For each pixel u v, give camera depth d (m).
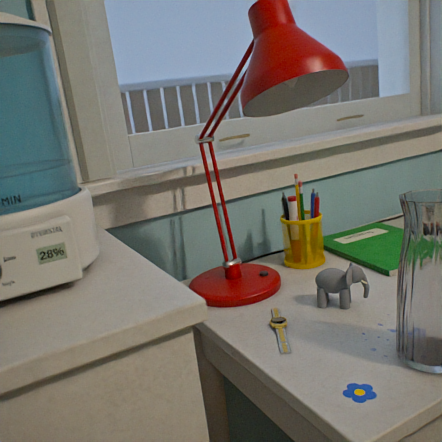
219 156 0.947
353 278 0.698
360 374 0.548
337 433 0.465
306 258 0.903
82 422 0.399
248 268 0.880
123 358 0.407
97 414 0.404
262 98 0.629
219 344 0.689
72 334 0.388
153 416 0.431
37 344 0.379
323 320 0.687
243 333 0.679
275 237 1.048
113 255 0.594
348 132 1.086
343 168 1.092
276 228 1.045
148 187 0.870
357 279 0.698
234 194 0.962
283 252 1.003
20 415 0.372
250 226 1.011
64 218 0.474
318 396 0.518
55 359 0.366
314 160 1.047
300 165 1.030
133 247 0.890
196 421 0.456
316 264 0.893
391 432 0.458
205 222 0.956
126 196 0.852
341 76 0.582
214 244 0.975
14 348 0.377
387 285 0.776
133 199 0.860
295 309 0.733
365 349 0.598
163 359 0.426
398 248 0.907
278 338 0.647
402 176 1.212
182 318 0.415
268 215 1.029
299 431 0.617
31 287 0.466
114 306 0.434
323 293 0.719
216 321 0.727
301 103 0.637
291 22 0.558
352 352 0.595
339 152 1.078
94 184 0.788
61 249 0.474
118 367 0.406
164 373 0.429
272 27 0.552
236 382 0.768
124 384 0.412
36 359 0.359
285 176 1.016
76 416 0.395
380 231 1.023
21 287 0.462
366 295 0.707
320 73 0.609
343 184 1.119
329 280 0.708
